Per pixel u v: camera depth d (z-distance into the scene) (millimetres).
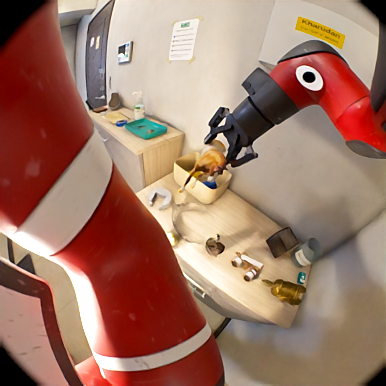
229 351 451
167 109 637
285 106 167
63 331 408
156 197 550
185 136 666
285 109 171
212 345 83
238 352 399
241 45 281
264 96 173
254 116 205
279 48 185
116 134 551
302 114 316
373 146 64
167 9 250
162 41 396
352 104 78
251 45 265
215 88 438
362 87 58
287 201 504
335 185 344
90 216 67
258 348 341
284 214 541
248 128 226
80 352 347
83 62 953
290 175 447
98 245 76
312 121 306
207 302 767
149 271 104
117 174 98
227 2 163
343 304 198
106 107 835
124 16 323
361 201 287
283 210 536
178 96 554
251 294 364
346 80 69
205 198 534
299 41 142
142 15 302
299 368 123
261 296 361
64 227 51
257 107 202
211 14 227
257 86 178
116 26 403
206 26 275
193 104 536
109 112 754
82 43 730
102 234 78
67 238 55
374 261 179
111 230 85
